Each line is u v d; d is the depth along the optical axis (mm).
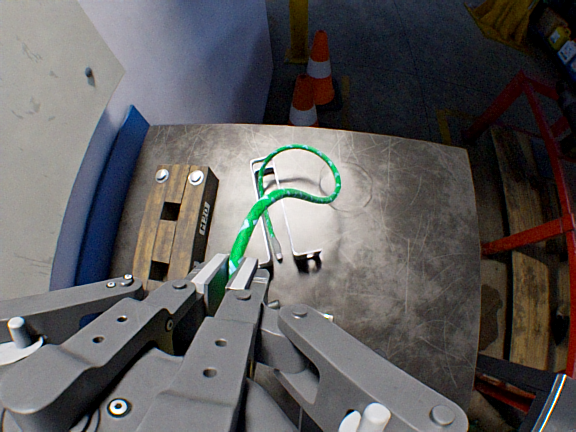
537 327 777
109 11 233
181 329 75
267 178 348
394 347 276
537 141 1048
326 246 318
